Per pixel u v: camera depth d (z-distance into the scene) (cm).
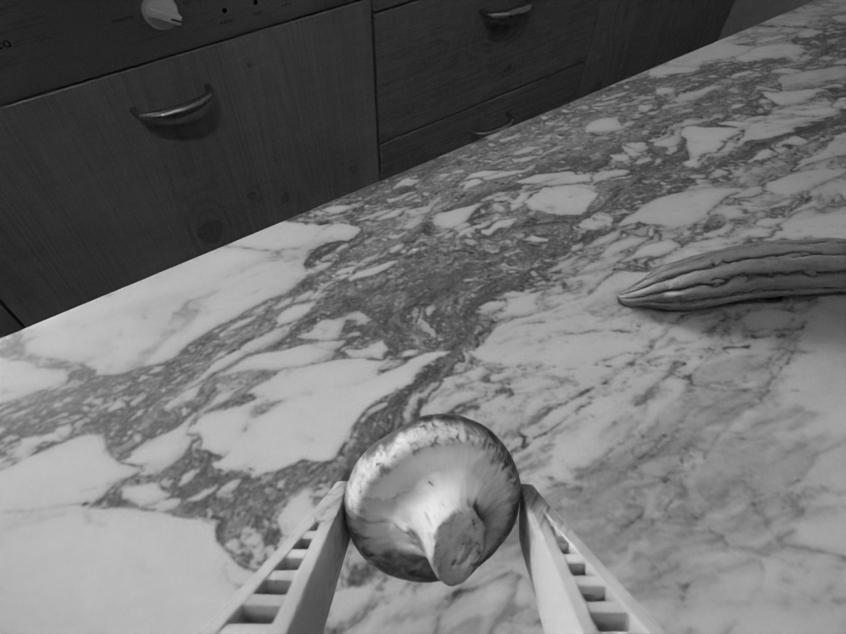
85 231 76.0
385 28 82.5
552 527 13.9
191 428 30.5
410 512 14.7
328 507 14.9
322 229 40.0
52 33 59.1
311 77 80.7
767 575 26.4
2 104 61.3
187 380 32.4
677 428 30.9
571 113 49.1
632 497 28.5
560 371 33.0
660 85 52.1
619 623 10.3
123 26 62.5
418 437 14.8
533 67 107.2
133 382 32.2
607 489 28.8
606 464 29.6
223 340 34.1
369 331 34.6
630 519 27.9
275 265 37.9
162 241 84.3
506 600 25.6
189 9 65.3
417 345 34.0
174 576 26.0
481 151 45.7
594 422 31.1
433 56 91.2
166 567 26.3
